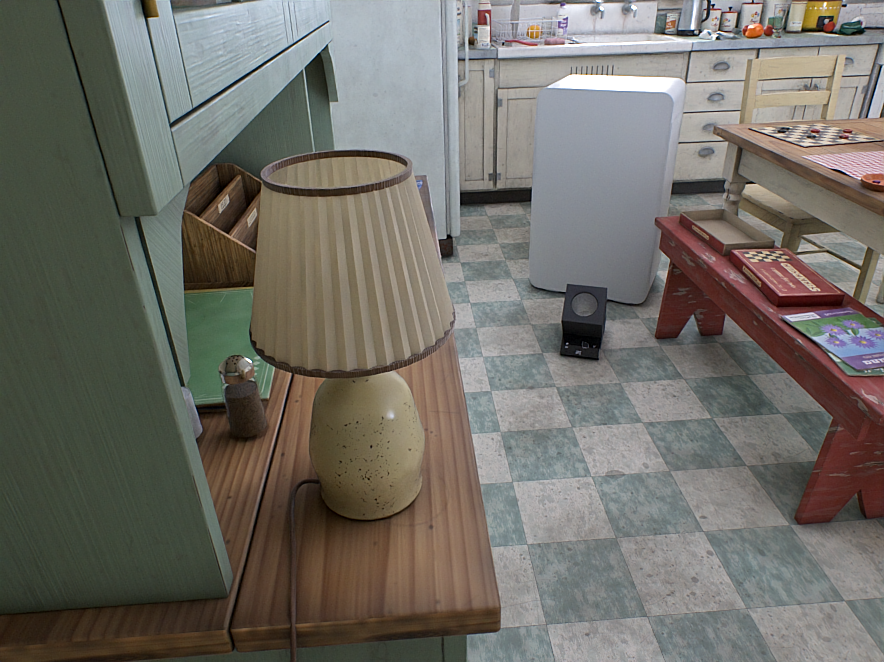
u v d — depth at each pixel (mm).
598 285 2763
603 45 3500
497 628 477
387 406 507
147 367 378
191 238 923
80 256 342
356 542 524
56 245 338
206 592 475
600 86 2462
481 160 3809
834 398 1471
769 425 2002
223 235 923
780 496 1733
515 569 1545
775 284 1783
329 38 1240
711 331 2490
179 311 407
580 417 2065
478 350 2451
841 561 1538
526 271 3090
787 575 1507
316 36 1040
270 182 411
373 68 2801
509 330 2582
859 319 1642
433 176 3052
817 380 1528
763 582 1492
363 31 2727
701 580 1502
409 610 466
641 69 3629
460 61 3525
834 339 1558
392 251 422
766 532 1624
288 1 786
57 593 465
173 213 406
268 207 422
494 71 3582
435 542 522
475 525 537
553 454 1910
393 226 418
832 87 2564
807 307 1731
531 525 1666
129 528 439
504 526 1666
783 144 2098
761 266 1892
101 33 291
